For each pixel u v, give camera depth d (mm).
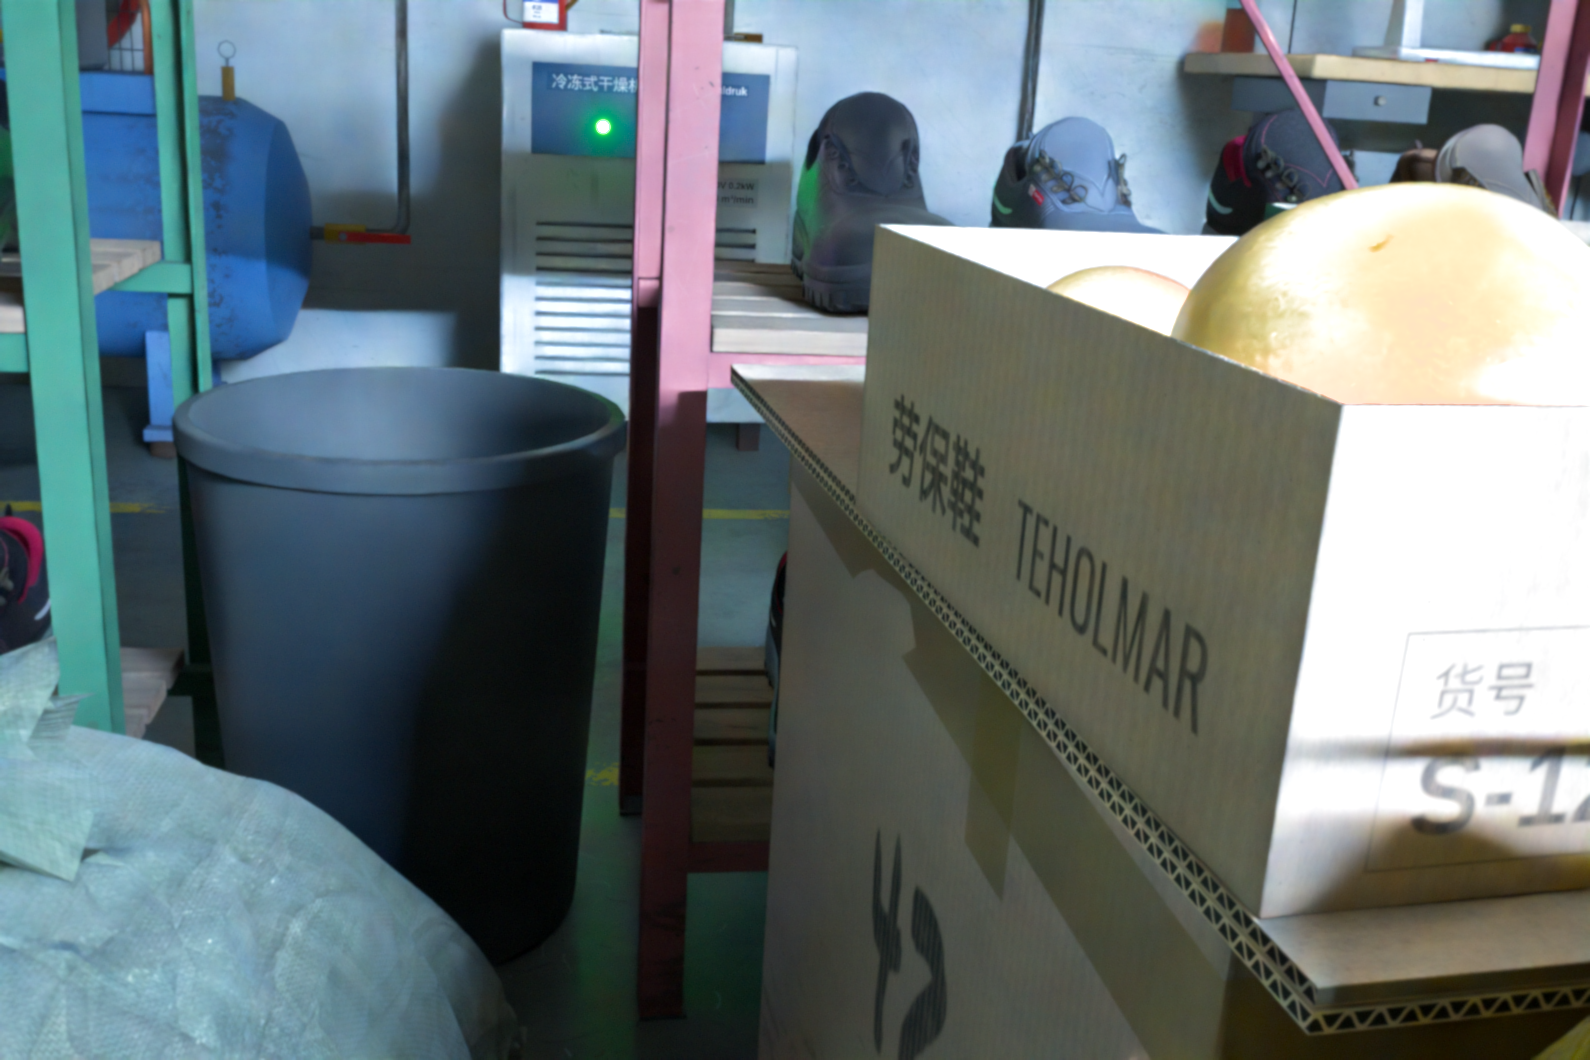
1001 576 481
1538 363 327
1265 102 2820
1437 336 329
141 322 2487
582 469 1092
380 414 1309
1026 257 623
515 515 1063
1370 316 336
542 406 1293
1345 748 329
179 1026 606
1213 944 401
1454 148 1257
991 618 489
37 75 885
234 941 671
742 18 3010
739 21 3011
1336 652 321
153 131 2436
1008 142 3164
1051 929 516
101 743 764
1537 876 354
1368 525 314
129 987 609
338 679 1064
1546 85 1404
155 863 688
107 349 2556
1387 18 3211
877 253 601
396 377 1305
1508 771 342
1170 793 375
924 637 664
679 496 1020
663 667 1054
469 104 2978
